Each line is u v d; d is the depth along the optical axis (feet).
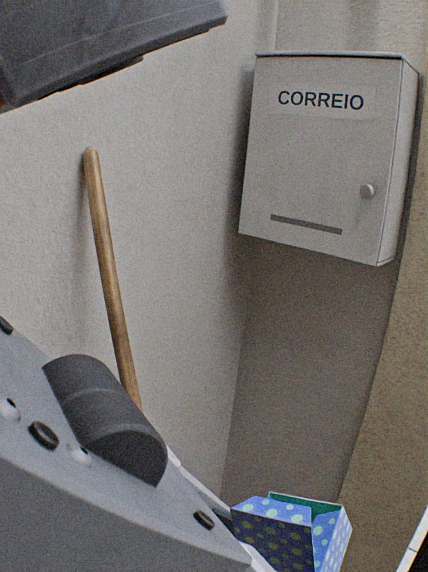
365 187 2.194
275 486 3.500
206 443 3.474
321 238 2.495
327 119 2.335
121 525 0.249
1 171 1.670
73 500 0.224
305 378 3.167
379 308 2.737
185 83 2.319
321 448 3.167
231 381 3.513
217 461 3.703
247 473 3.669
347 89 2.223
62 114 1.812
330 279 2.923
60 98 1.779
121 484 0.282
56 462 0.230
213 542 0.313
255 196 2.720
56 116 1.792
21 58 0.188
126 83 2.023
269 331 3.297
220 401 3.464
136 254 2.388
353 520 2.998
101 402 0.324
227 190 2.853
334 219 2.425
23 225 1.820
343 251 2.424
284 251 3.107
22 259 1.858
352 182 2.319
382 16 2.342
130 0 0.204
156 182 2.362
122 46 0.211
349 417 2.986
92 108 1.922
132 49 0.215
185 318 2.856
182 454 3.245
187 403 3.118
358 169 2.283
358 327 2.849
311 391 3.151
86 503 0.229
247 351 3.455
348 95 2.228
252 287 3.327
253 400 3.497
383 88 2.099
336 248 2.448
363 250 2.349
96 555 0.247
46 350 2.077
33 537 0.218
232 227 2.998
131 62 0.235
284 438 3.367
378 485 2.835
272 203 2.655
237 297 3.264
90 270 2.173
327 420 3.102
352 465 2.949
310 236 2.537
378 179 2.223
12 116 1.634
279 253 3.135
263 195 2.683
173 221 2.543
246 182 2.742
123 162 2.153
